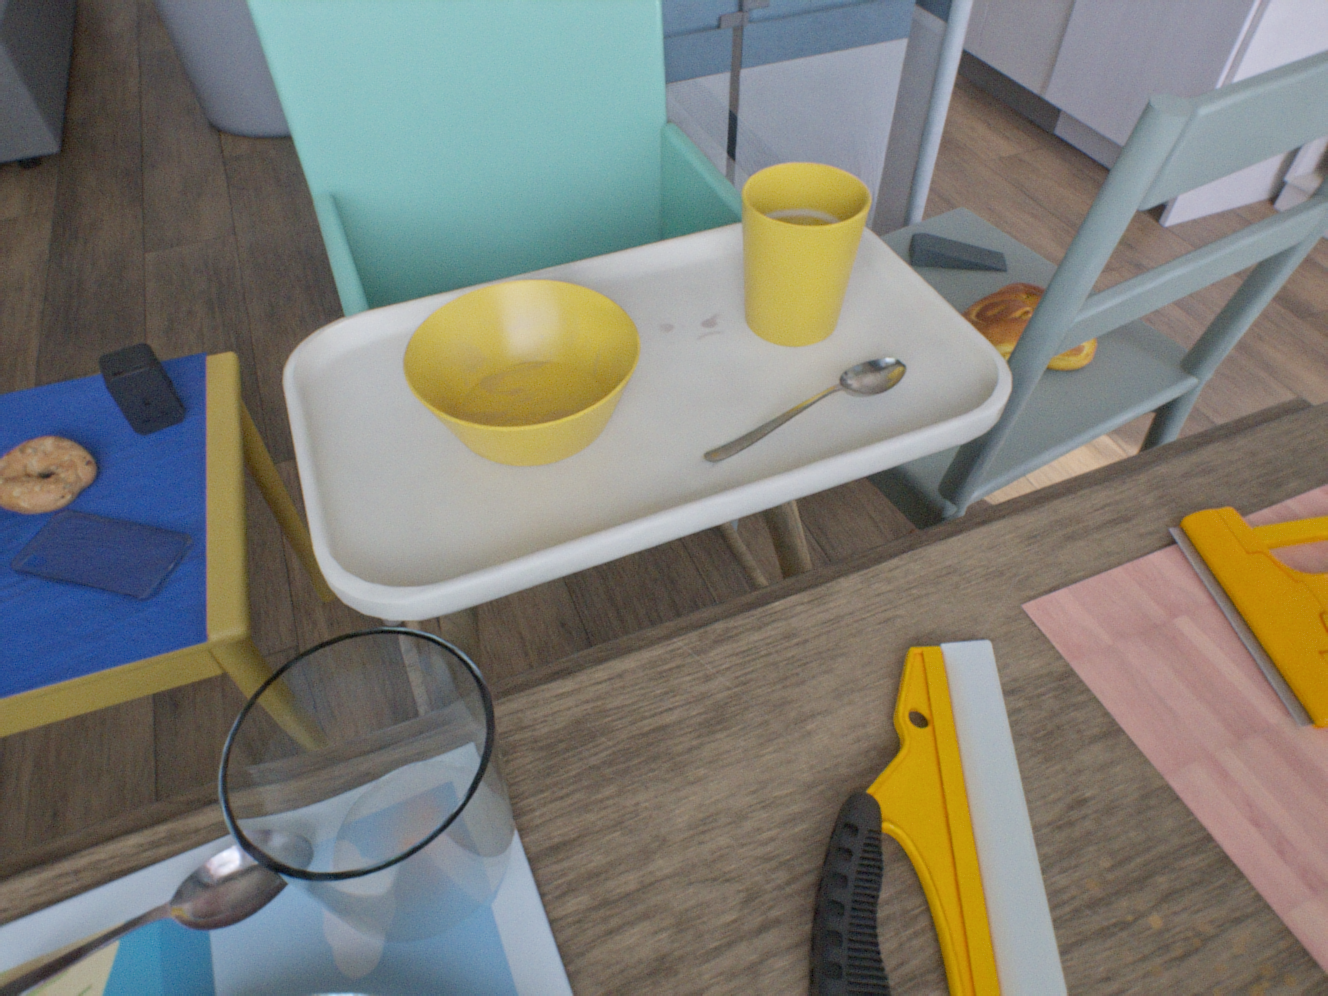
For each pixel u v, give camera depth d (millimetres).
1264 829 331
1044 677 378
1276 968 301
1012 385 710
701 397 513
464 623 694
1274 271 844
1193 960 303
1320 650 368
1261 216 2014
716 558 1365
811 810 340
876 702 370
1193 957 304
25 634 749
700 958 305
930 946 307
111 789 1124
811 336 536
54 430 918
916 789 336
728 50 991
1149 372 965
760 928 311
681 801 343
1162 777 347
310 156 686
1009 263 1108
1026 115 2357
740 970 302
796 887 321
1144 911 314
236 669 799
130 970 300
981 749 351
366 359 539
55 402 948
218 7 2056
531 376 521
